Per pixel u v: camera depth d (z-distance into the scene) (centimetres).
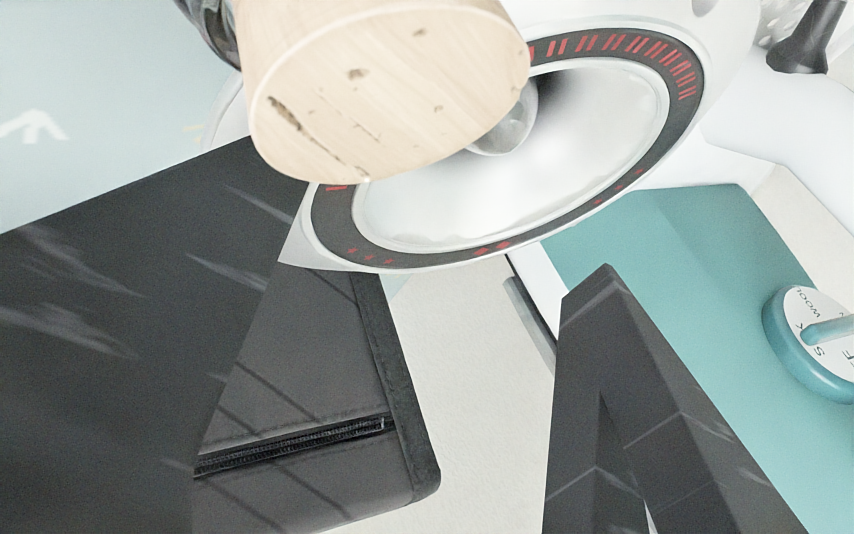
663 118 13.6
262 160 7.5
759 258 30.8
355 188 11.8
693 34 11.7
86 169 19.5
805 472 25.3
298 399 23.0
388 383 25.1
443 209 14.7
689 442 8.8
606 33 10.7
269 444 21.9
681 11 11.2
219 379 5.1
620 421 9.8
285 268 25.4
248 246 6.3
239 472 21.0
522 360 45.1
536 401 43.9
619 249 29.5
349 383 24.2
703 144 30.6
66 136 18.3
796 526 8.7
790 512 8.9
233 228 6.4
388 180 12.9
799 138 26.6
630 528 9.8
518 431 42.2
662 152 15.0
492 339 44.9
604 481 9.8
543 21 10.0
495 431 41.5
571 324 11.3
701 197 32.1
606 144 14.6
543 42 10.3
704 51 12.1
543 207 15.6
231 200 6.7
